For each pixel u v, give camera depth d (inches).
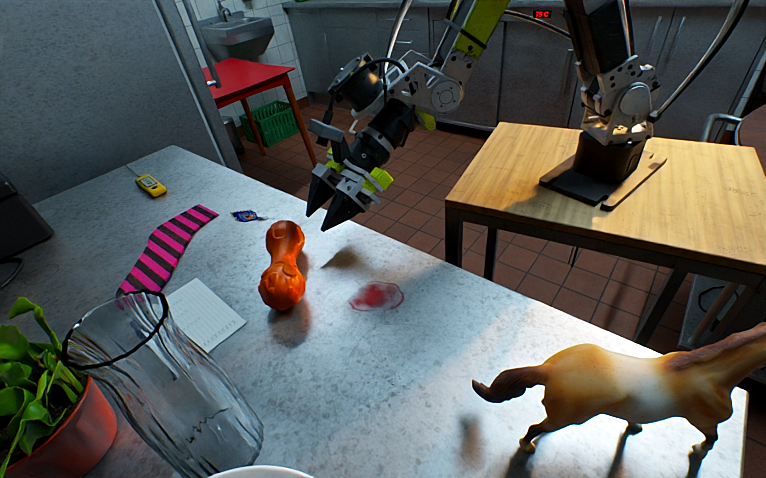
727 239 19.77
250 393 16.68
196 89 46.03
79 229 29.13
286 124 121.91
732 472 12.54
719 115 42.73
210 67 47.79
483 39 18.55
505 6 17.75
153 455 15.02
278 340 18.79
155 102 42.93
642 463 13.01
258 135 110.38
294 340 18.68
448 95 19.95
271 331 19.28
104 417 15.02
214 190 31.72
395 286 20.82
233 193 30.97
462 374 16.31
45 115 35.95
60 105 36.57
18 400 13.10
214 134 49.76
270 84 81.92
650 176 25.03
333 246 24.15
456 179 92.32
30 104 34.89
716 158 25.87
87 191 34.14
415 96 19.93
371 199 19.18
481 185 26.38
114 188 34.03
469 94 100.97
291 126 123.77
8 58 32.84
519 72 90.53
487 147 30.74
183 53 43.53
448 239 27.65
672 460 12.99
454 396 15.58
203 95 46.85
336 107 140.95
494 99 97.24
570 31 21.02
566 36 25.18
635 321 55.66
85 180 40.16
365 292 20.65
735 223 20.65
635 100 21.12
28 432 11.70
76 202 32.70
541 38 83.42
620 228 21.33
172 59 42.84
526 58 87.75
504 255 69.59
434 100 20.05
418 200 86.89
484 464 13.51
